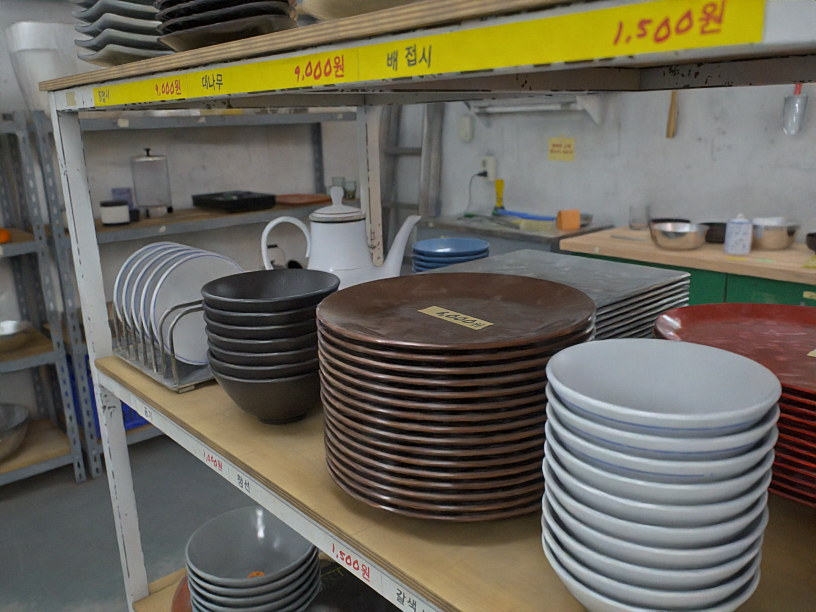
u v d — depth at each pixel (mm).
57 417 3100
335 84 502
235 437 799
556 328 587
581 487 424
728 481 395
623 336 837
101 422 1127
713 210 2781
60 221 2577
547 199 3377
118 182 3138
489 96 1105
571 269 1004
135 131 3148
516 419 579
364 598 956
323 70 507
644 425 392
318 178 3815
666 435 393
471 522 617
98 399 1114
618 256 2582
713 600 419
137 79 759
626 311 851
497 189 3447
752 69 807
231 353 763
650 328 882
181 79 679
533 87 775
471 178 3722
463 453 562
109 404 1114
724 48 298
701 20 301
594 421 417
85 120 2574
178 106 1102
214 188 3445
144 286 1005
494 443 593
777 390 411
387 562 569
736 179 2691
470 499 573
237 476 764
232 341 756
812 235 2393
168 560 2284
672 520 403
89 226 1046
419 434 584
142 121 2709
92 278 1062
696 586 417
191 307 991
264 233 1041
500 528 607
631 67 896
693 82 861
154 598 1209
